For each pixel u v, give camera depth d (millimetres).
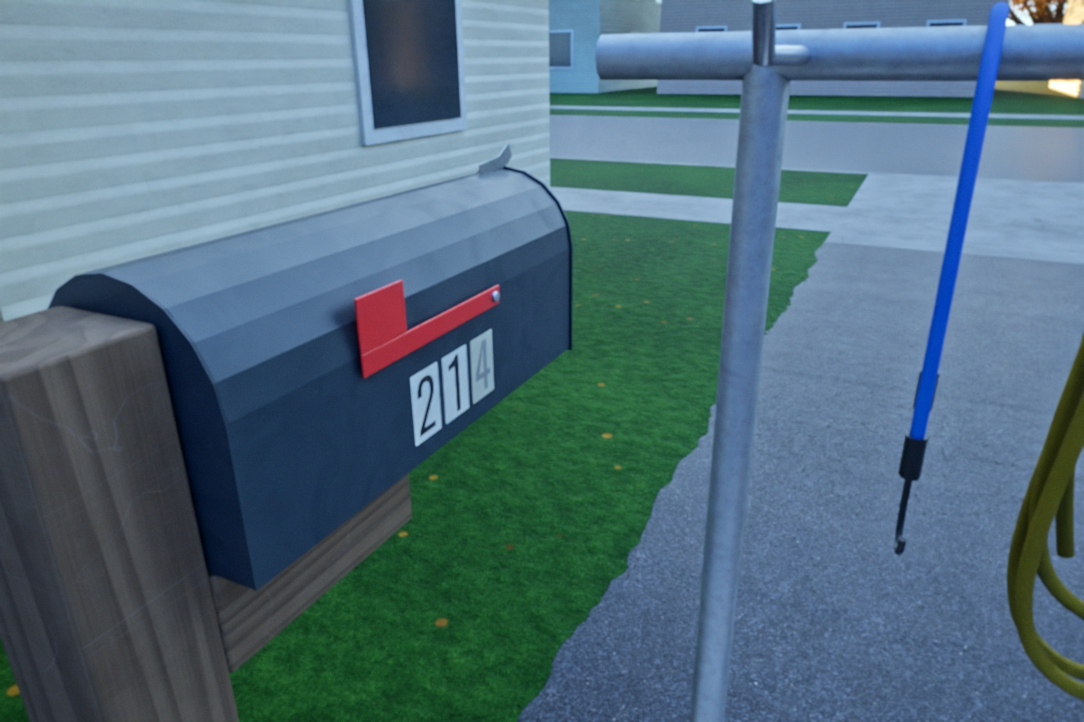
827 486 2569
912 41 384
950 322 4122
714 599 552
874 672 1794
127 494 438
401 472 620
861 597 2043
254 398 464
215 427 451
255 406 465
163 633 477
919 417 416
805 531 2328
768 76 418
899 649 1863
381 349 560
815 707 1700
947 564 2171
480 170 812
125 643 453
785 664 1821
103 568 432
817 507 2451
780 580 2112
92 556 424
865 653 1852
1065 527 391
